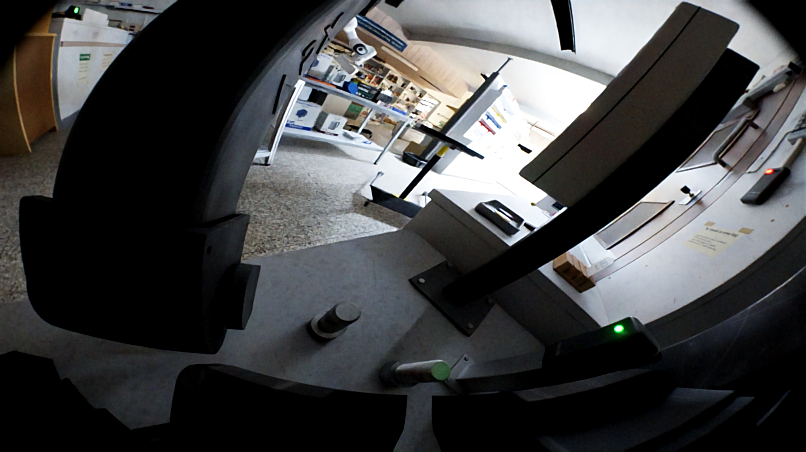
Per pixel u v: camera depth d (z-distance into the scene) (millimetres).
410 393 132
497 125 3485
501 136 4104
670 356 64
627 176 124
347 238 1035
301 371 116
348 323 118
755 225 96
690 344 58
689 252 208
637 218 510
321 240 936
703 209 234
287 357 121
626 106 95
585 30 933
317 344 142
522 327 274
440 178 3218
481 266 229
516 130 4378
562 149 136
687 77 53
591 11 648
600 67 1376
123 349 59
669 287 196
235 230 67
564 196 144
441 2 1418
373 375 137
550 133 5349
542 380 104
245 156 63
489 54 2282
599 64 1335
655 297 207
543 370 104
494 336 234
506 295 319
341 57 1036
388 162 2625
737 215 138
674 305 161
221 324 61
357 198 1432
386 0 72
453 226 362
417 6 1676
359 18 2086
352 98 1369
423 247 343
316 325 141
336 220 1116
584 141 124
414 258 306
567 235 166
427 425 107
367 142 2059
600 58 1224
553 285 270
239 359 102
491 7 1216
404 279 259
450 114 7938
